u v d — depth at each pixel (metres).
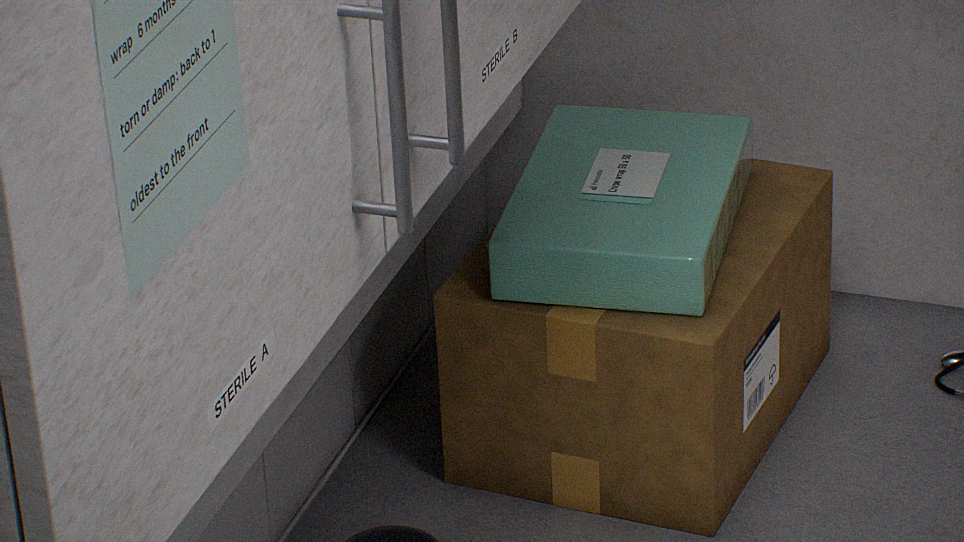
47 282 1.309
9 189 1.262
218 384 1.515
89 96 1.325
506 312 2.452
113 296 1.378
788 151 2.793
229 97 1.478
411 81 1.738
